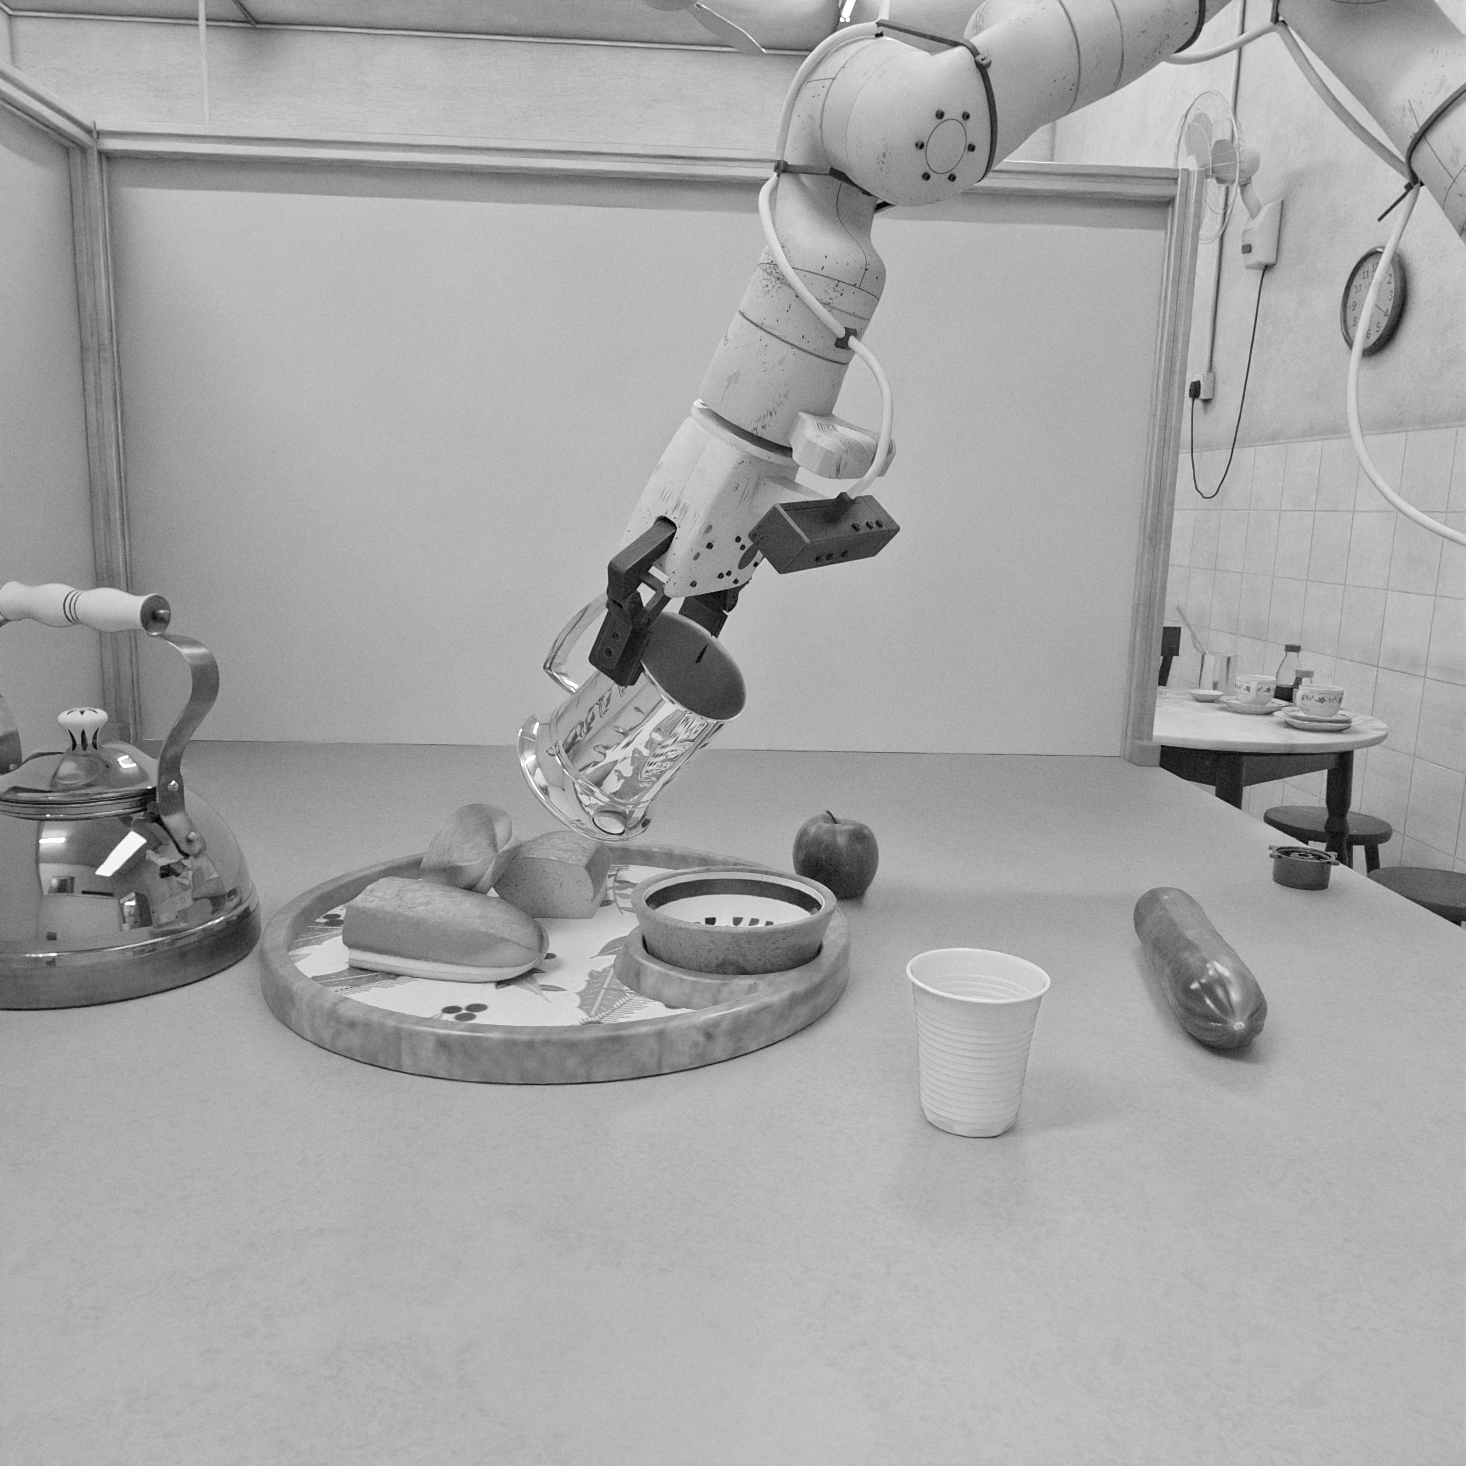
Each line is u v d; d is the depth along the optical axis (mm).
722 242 1417
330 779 1306
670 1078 648
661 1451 393
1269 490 3792
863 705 1524
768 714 1521
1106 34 629
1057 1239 513
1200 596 4261
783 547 654
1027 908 944
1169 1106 632
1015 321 1449
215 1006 722
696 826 1157
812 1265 491
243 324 1407
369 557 1462
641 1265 488
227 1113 598
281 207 1386
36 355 1279
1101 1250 507
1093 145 5415
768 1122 604
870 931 882
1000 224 1428
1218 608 4123
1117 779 1417
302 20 5612
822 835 939
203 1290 465
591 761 779
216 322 1405
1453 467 2916
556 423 1444
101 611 749
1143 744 1492
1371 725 2586
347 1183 540
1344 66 700
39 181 1279
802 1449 395
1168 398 1446
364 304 1410
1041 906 950
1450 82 654
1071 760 1519
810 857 941
